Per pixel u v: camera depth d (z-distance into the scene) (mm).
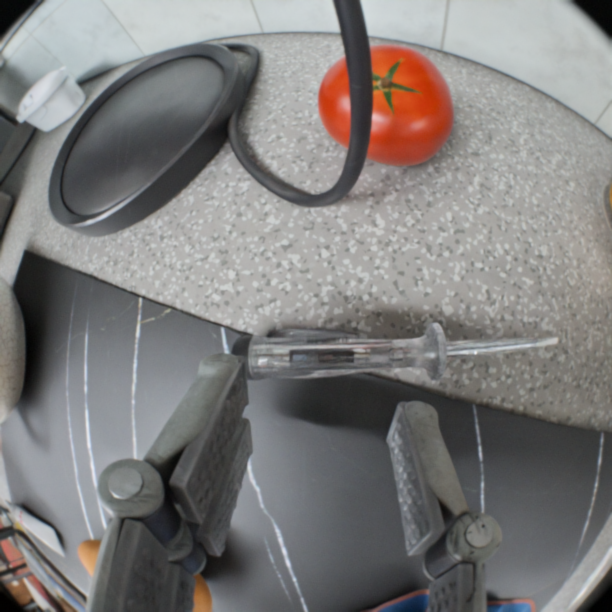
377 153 114
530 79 126
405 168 140
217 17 156
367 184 142
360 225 139
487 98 138
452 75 144
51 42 128
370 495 118
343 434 125
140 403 143
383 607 101
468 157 135
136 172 150
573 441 101
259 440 130
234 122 151
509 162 130
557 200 122
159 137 152
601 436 96
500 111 135
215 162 159
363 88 60
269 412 131
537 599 77
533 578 85
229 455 84
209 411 67
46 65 170
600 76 67
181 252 153
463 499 58
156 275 154
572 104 118
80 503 142
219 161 158
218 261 148
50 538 137
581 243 117
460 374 122
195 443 58
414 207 136
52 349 161
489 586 93
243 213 150
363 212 140
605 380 103
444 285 129
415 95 91
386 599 105
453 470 67
